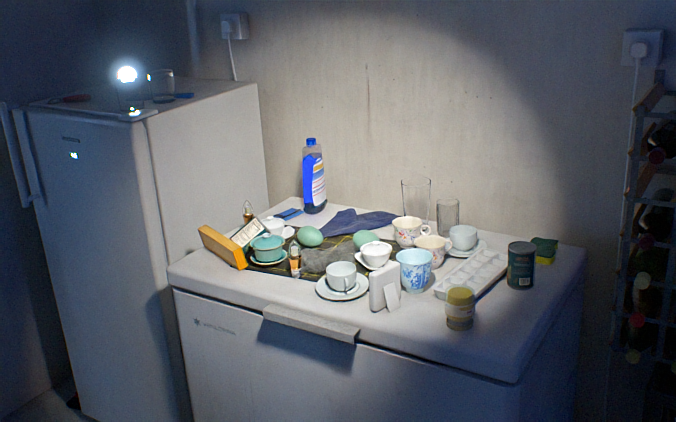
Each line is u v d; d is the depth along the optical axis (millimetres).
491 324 1534
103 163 2026
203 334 1912
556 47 1853
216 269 1864
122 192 2025
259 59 2397
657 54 1682
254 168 2405
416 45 2067
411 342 1522
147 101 2155
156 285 2093
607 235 1954
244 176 2365
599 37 1788
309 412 1788
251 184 2404
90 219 2155
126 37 2707
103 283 2237
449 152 2130
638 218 1744
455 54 2011
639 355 1692
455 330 1516
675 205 1595
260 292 1736
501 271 1698
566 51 1843
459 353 1463
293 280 1781
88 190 2110
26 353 2728
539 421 1653
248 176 2384
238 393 1919
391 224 2086
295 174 2488
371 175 2313
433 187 2202
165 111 2015
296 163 2468
